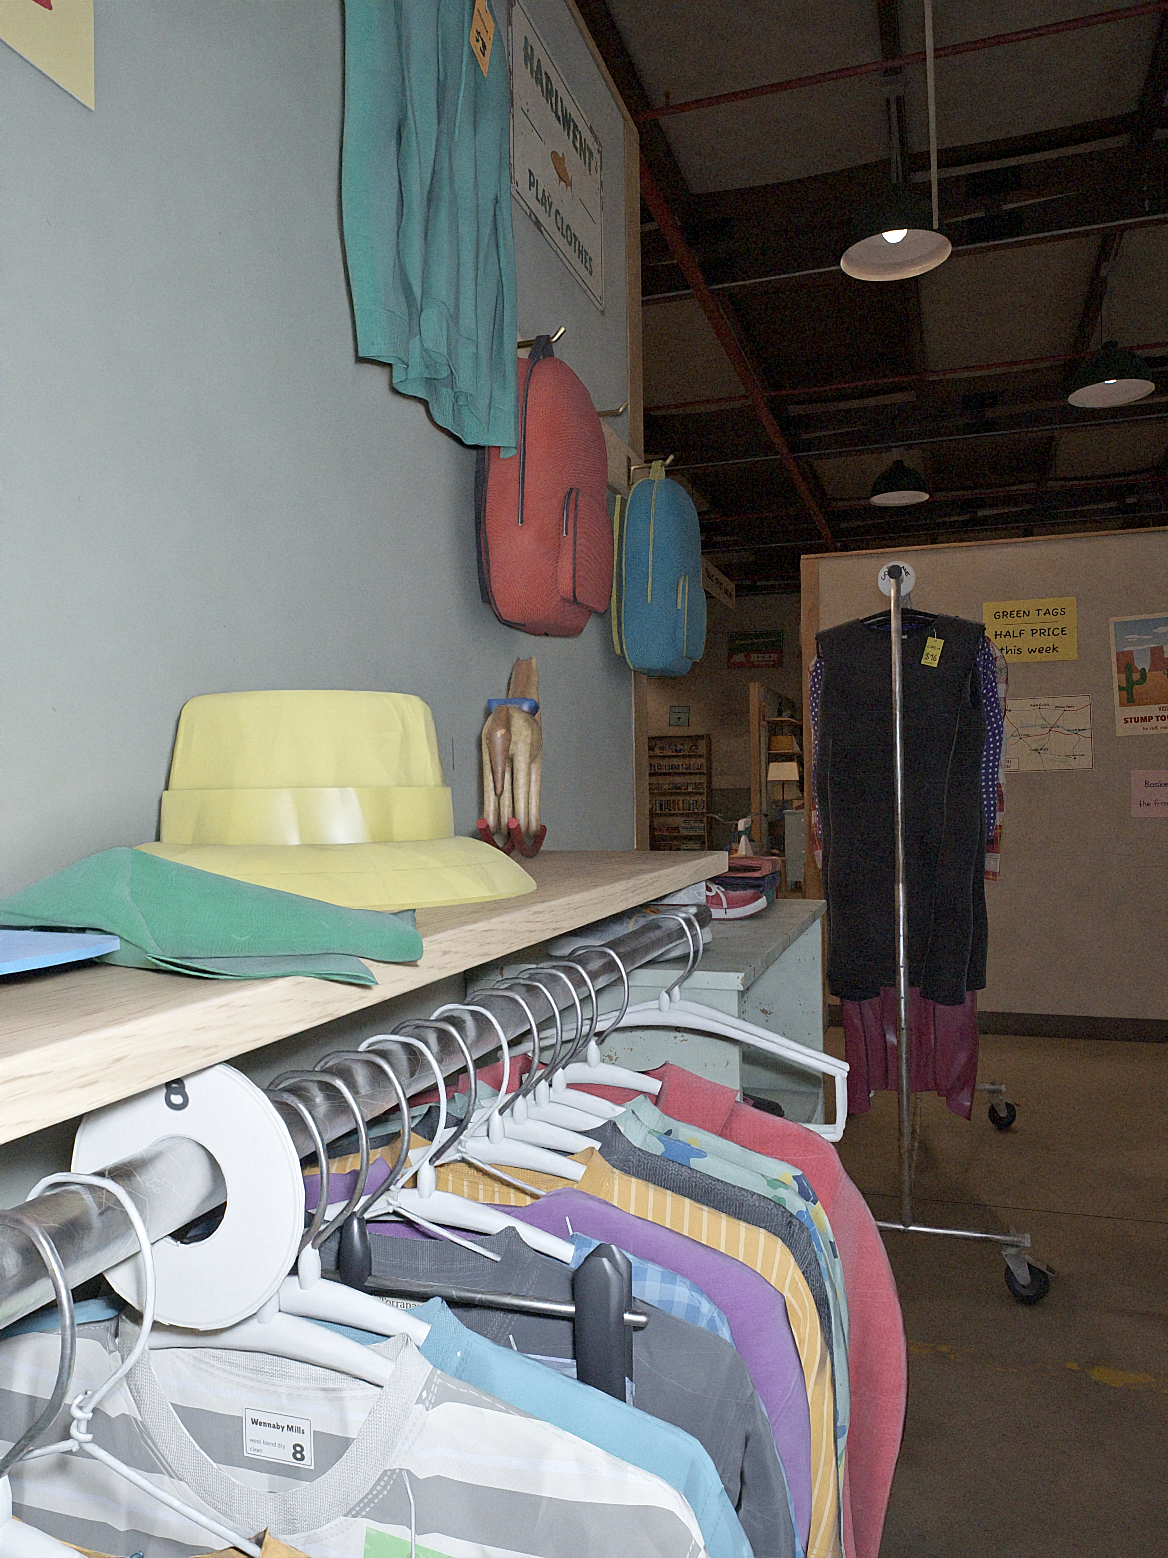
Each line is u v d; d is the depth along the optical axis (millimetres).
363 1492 383
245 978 359
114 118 747
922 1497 1886
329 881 577
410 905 581
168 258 797
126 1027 296
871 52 5248
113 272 744
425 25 929
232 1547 311
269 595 908
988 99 5600
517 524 1222
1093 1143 3729
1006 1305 2578
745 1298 508
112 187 745
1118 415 9071
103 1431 418
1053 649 5304
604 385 1802
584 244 1708
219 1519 402
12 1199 653
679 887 886
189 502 815
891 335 8599
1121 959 5207
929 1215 3124
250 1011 347
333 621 1001
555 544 1237
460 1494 372
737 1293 508
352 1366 388
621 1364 420
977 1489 1906
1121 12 4204
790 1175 649
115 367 745
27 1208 299
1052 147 6086
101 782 726
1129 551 5202
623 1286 421
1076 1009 5268
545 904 599
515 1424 370
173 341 801
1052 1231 3000
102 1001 328
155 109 786
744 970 1161
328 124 1007
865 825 2806
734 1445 441
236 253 874
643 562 1737
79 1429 317
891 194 5110
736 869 1788
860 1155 3641
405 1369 382
